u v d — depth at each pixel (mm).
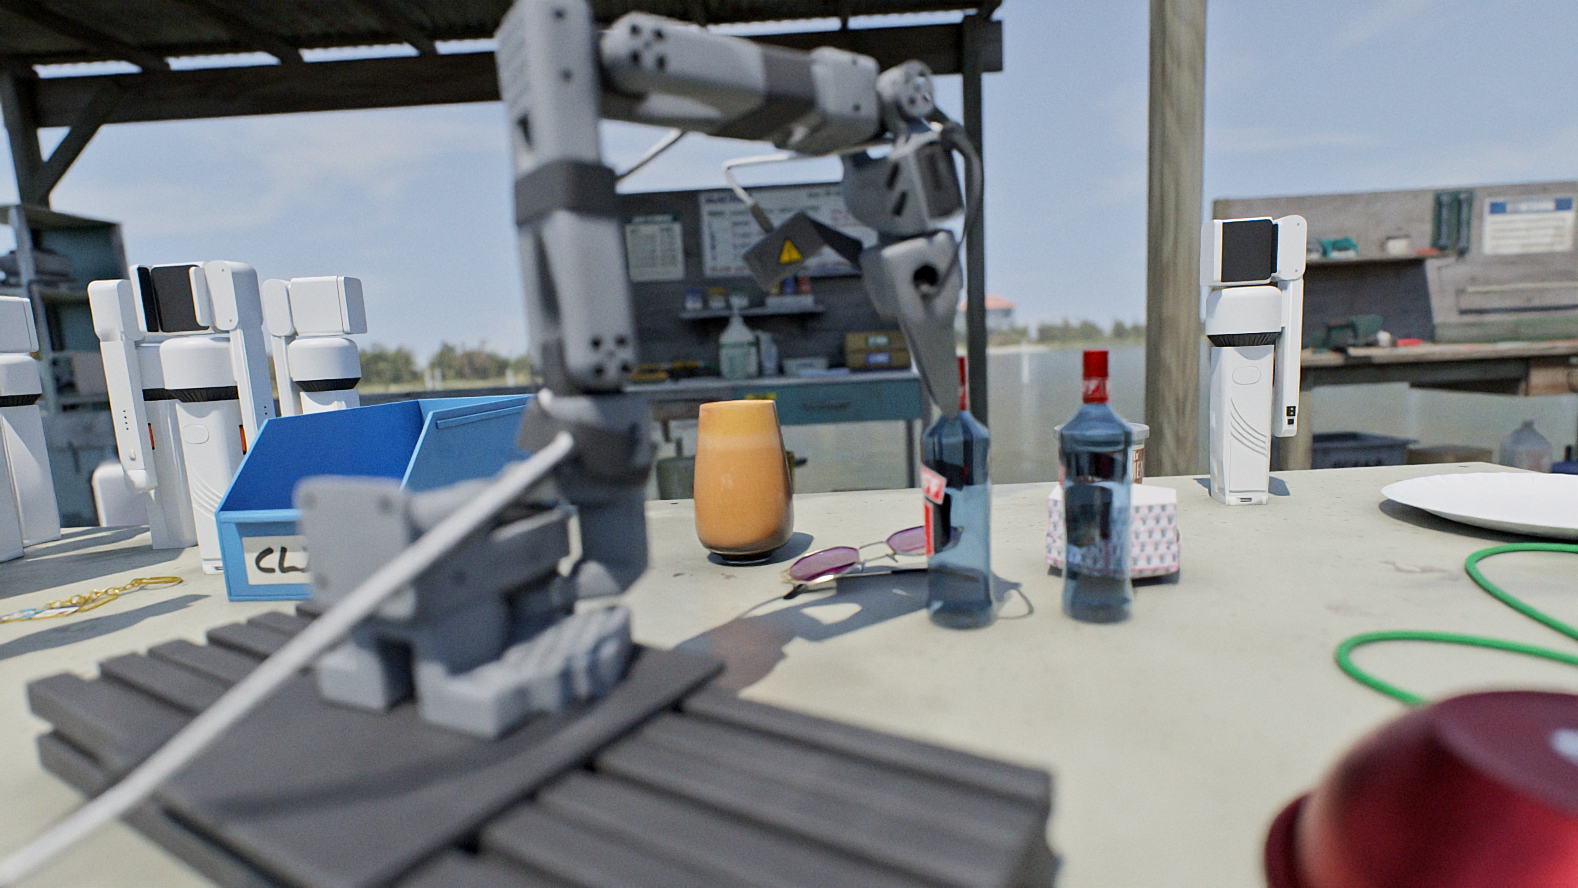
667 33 290
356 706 274
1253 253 682
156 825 268
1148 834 254
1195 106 1622
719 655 421
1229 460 704
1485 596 450
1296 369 691
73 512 3139
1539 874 167
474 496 274
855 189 399
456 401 809
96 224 3516
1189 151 1635
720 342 3369
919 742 241
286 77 3685
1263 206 3661
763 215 425
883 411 3099
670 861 191
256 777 229
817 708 354
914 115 361
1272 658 382
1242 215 3668
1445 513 591
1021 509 736
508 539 277
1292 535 599
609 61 289
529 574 288
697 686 284
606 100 306
